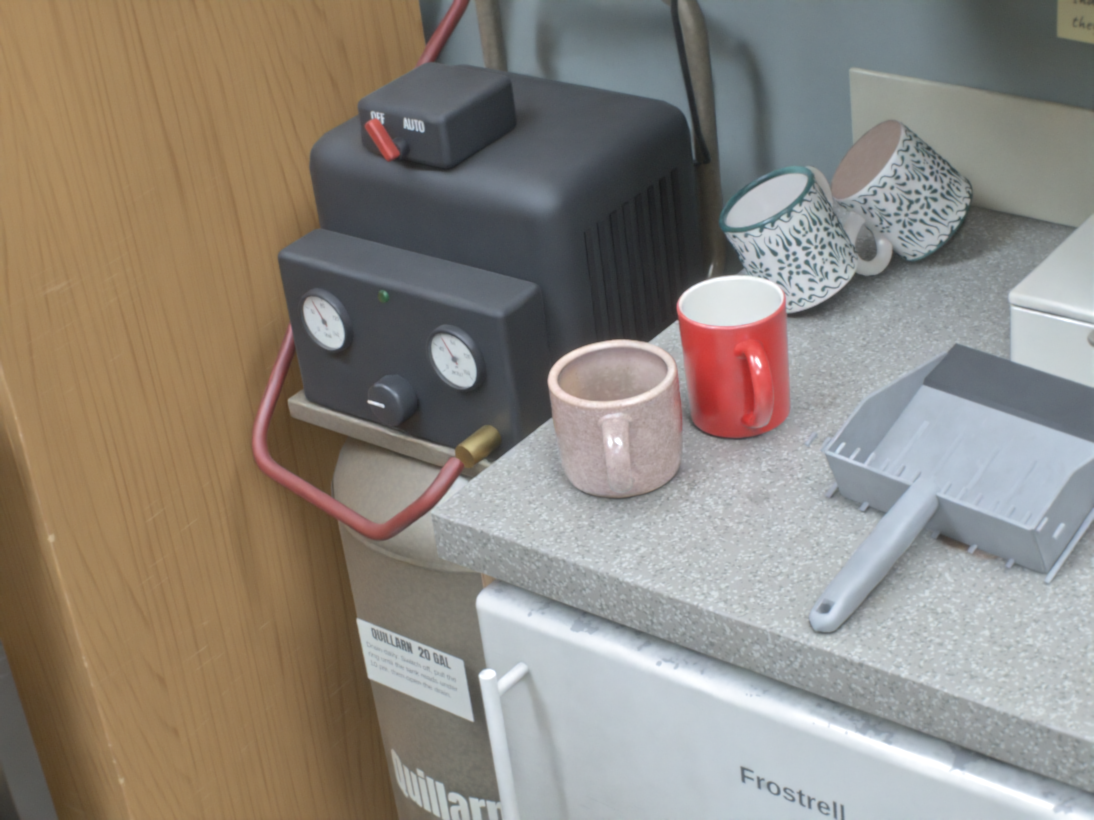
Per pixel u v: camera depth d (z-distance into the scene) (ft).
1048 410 4.768
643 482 4.922
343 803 7.589
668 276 6.117
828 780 4.567
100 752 6.634
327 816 7.533
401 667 6.428
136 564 6.483
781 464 4.997
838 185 5.728
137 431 6.357
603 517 4.895
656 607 4.652
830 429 5.103
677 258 6.133
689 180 6.093
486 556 4.947
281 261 6.091
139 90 6.044
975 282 5.646
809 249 5.462
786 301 5.550
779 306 5.001
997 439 4.776
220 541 6.760
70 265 5.994
